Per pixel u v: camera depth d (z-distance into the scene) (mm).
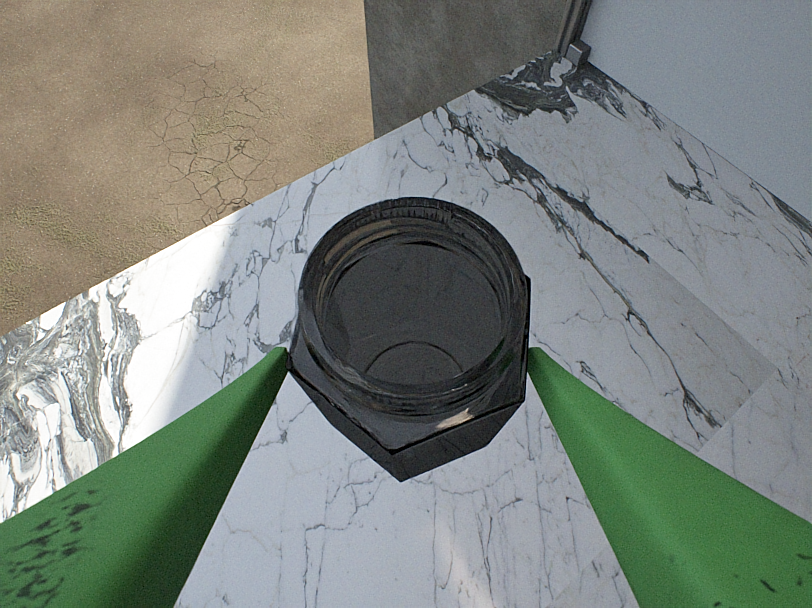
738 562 59
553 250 630
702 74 677
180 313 571
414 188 673
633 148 724
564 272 615
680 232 651
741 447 516
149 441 85
